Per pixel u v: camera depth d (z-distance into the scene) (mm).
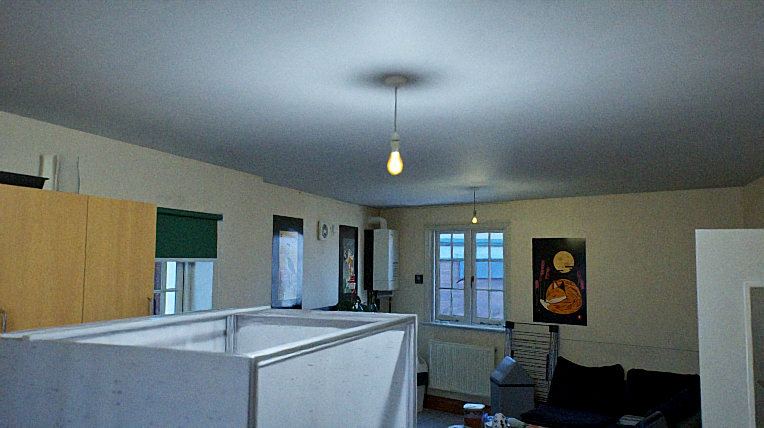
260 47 2033
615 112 2873
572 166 4505
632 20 1783
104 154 3573
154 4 1702
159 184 4009
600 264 6369
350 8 1711
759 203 5023
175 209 4078
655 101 2674
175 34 1926
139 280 3375
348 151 3962
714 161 4237
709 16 1754
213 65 2228
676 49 2023
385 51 2059
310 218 6459
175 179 4160
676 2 1660
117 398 1832
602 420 5603
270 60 2164
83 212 3021
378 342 3091
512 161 4301
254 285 5081
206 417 1704
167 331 2953
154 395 1781
